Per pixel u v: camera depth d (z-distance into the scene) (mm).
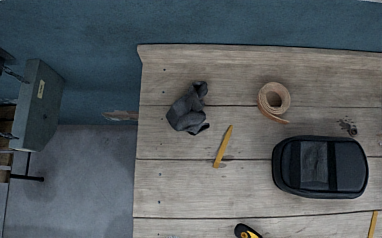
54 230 1336
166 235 563
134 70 774
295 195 592
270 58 649
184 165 609
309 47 629
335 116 649
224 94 662
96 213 1370
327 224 572
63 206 1375
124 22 534
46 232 1331
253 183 599
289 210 582
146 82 669
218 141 627
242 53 627
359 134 636
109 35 582
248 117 645
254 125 639
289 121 644
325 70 688
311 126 641
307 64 676
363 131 639
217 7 490
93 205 1382
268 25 545
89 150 1470
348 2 454
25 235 1321
